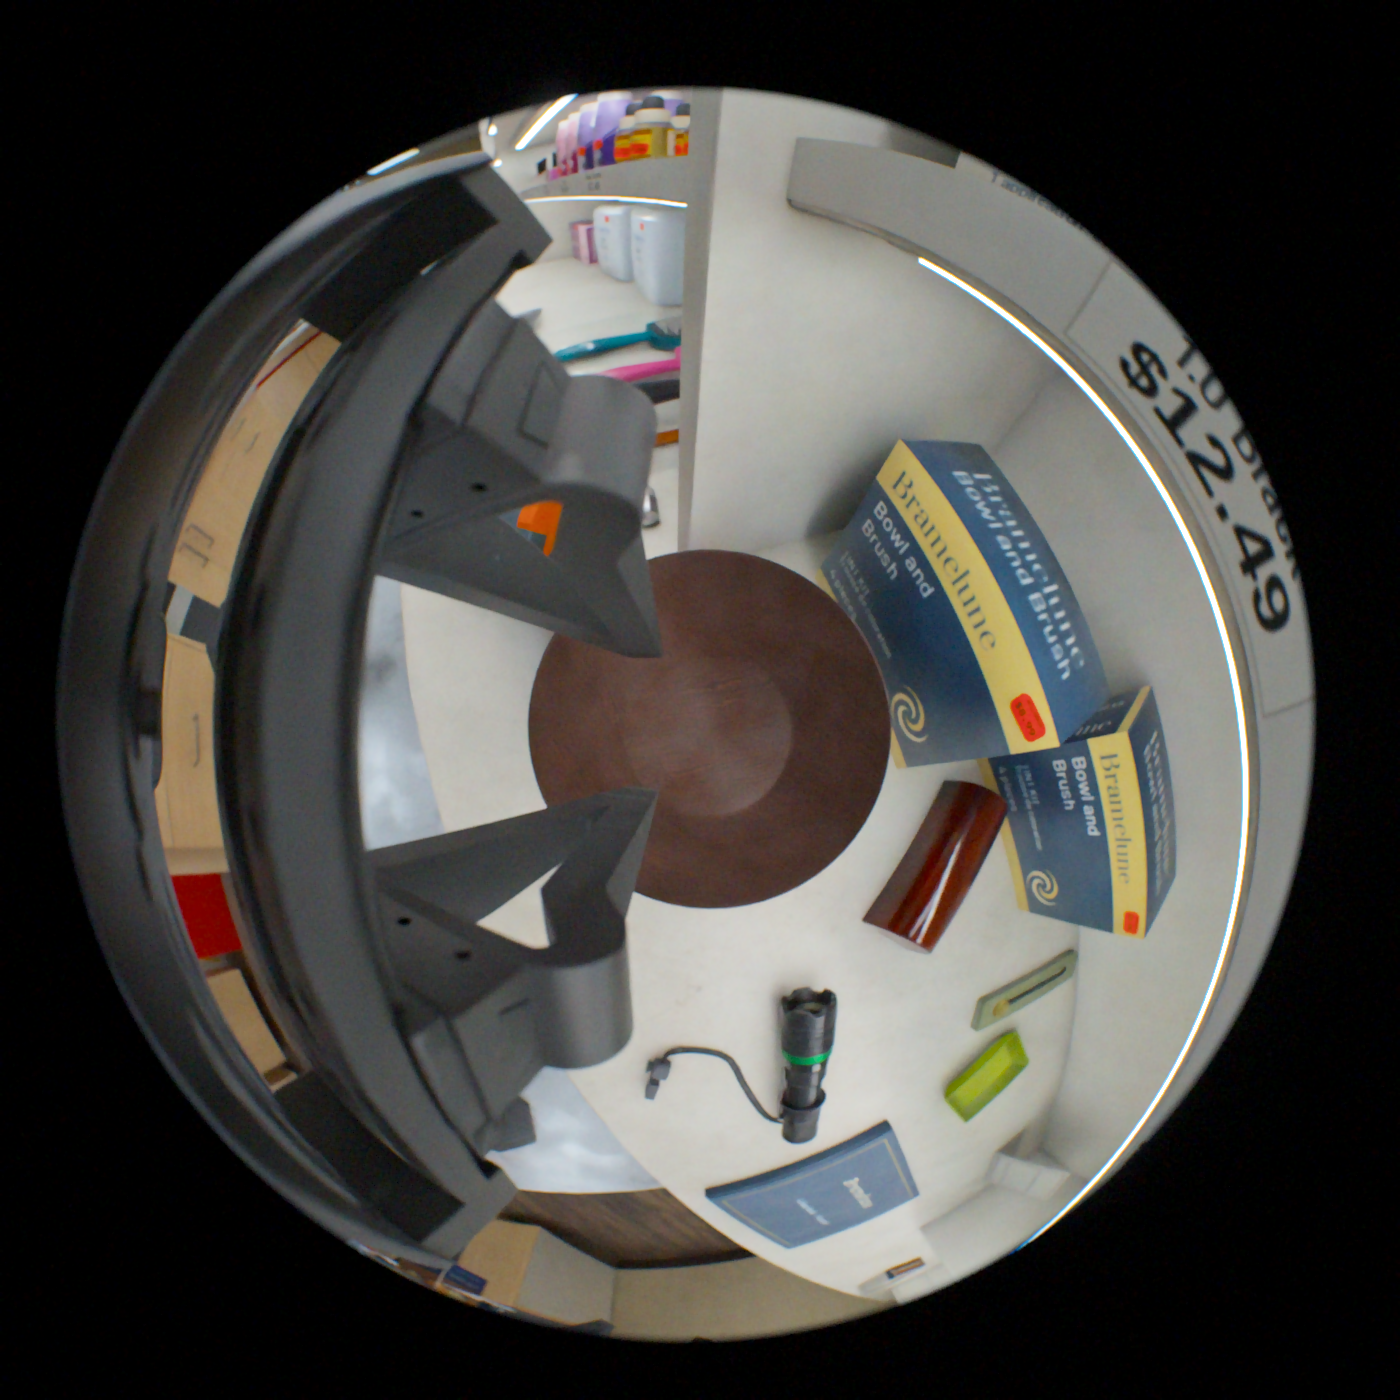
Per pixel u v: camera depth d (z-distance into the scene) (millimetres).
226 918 799
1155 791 97
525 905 207
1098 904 126
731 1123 176
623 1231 626
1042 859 179
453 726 225
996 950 203
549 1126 274
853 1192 137
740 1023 196
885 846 219
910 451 121
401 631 382
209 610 162
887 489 147
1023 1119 147
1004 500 120
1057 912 165
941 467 120
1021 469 167
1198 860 74
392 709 365
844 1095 181
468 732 225
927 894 182
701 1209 146
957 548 123
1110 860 118
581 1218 647
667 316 287
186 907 529
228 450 422
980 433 161
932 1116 169
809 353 100
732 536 223
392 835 339
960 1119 163
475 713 227
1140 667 129
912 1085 180
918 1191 125
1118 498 102
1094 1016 148
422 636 236
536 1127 272
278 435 702
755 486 180
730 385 111
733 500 187
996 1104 163
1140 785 98
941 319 77
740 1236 128
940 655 158
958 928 208
